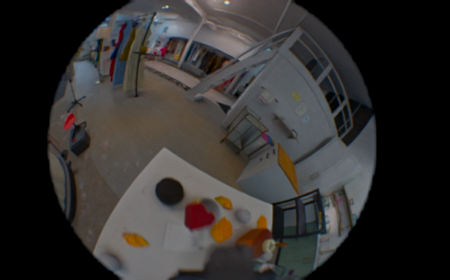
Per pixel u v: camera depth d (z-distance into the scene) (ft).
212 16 5.327
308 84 2.817
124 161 2.303
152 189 0.770
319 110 3.227
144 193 0.696
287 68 2.983
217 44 12.794
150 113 4.208
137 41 1.600
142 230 0.440
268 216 1.226
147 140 3.309
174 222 0.665
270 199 3.254
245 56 13.062
